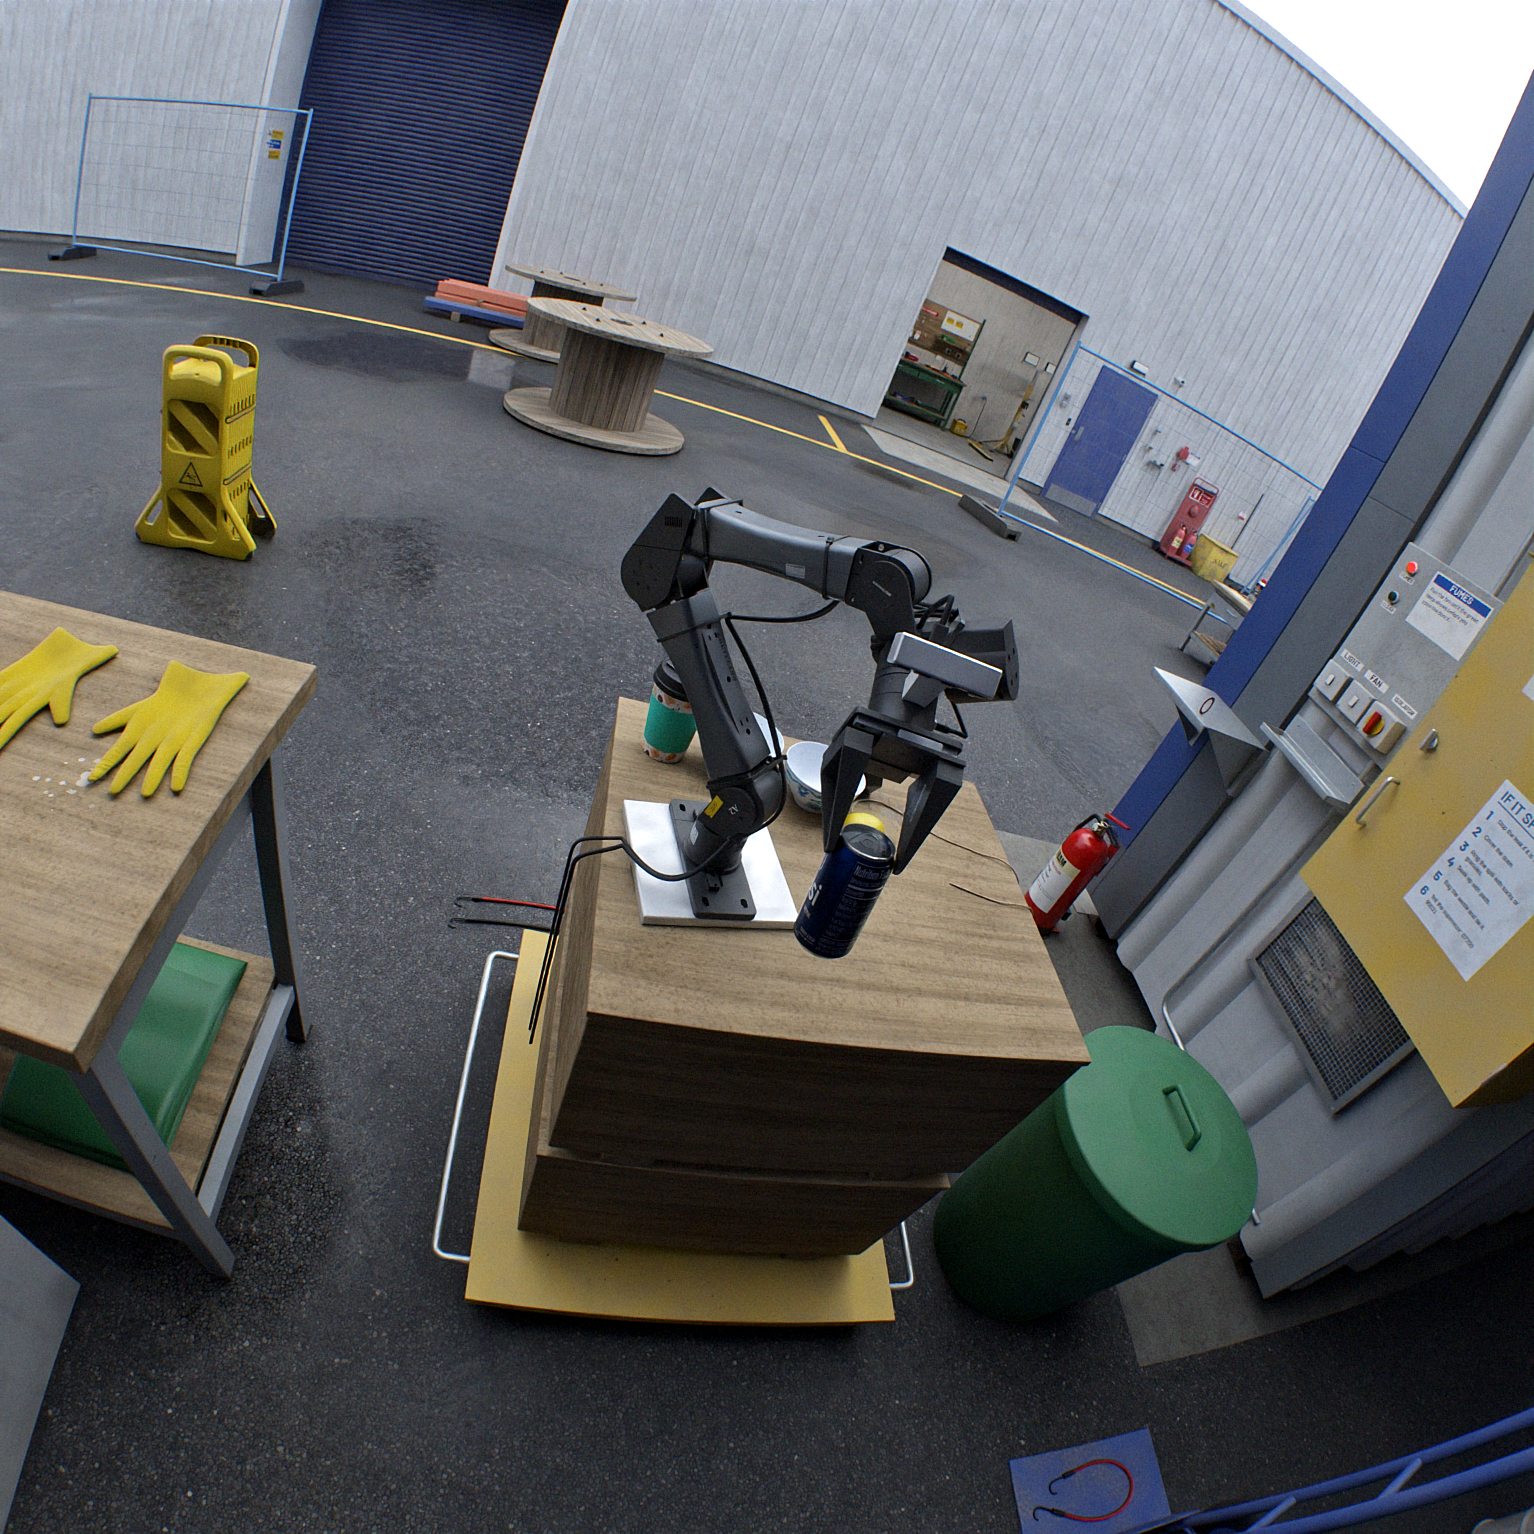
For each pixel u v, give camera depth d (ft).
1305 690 6.092
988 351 39.905
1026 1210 4.069
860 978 2.905
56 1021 1.587
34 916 1.764
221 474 7.723
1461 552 4.726
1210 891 6.870
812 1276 4.072
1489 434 4.397
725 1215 3.593
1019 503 30.039
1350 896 4.261
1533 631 3.257
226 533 8.179
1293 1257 4.686
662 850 3.022
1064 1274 3.940
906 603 2.177
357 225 26.633
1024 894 8.613
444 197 26.489
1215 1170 3.717
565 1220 3.568
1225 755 6.549
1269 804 6.342
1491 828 3.379
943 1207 4.994
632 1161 3.124
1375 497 5.518
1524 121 3.660
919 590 2.217
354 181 25.417
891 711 2.207
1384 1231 4.080
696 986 2.618
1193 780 7.298
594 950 2.586
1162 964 7.249
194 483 7.704
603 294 21.583
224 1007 3.745
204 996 3.653
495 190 26.621
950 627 2.229
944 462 31.321
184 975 3.700
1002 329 39.122
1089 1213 3.680
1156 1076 4.181
